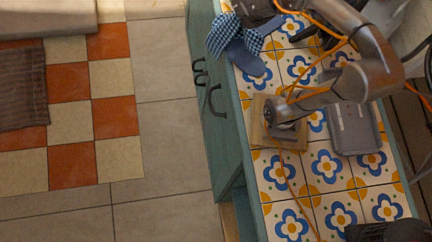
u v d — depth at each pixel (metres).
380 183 1.084
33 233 1.708
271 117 0.974
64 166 1.813
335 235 1.025
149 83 1.991
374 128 1.112
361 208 1.059
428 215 1.944
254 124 1.081
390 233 0.849
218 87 1.261
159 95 1.977
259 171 1.057
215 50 1.195
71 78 1.953
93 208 1.769
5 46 1.968
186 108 1.971
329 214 1.040
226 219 1.710
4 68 1.924
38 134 1.847
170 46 2.071
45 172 1.795
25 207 1.738
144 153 1.875
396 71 0.625
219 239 1.787
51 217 1.737
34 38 1.999
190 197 1.833
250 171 1.058
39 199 1.755
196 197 1.836
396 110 2.101
